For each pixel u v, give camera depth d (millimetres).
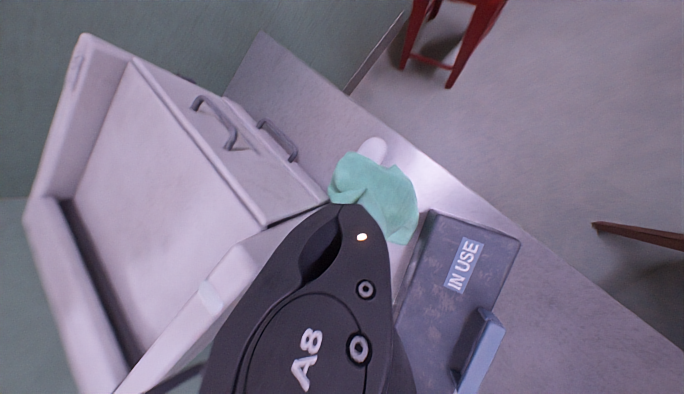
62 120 216
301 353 52
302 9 495
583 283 206
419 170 265
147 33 324
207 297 127
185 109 199
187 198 180
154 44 340
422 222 264
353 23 668
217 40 406
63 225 241
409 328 227
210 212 168
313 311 62
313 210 246
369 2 653
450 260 210
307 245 95
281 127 351
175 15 333
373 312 58
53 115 312
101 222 246
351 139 301
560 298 213
